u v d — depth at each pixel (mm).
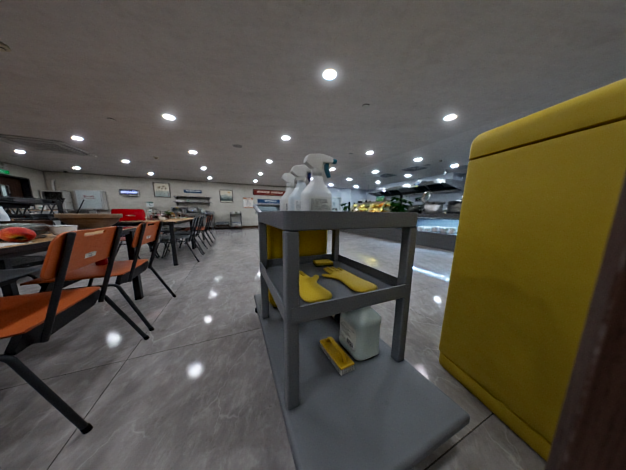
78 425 553
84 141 3326
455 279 752
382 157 4131
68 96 2028
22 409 628
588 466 169
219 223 7469
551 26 1235
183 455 513
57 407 532
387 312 1265
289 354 489
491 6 1119
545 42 1350
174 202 7209
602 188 416
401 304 655
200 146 3532
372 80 1748
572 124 458
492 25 1232
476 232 674
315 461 412
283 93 1948
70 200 6025
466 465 497
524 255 545
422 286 1726
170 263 2434
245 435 560
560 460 181
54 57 1515
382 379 618
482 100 2041
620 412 155
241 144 3412
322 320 956
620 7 1119
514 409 566
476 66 1573
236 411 627
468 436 562
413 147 3496
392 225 567
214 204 7774
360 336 676
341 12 1159
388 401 546
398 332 674
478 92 1908
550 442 492
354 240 4656
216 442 542
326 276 811
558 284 479
